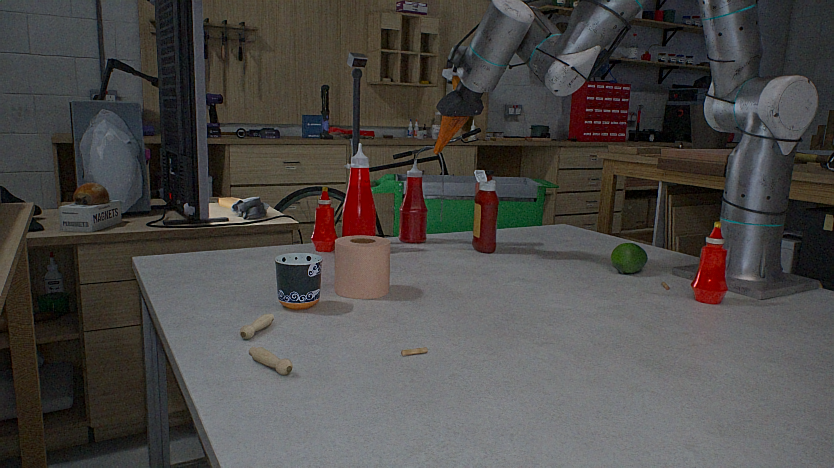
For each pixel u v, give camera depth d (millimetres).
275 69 4212
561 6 5080
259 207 2188
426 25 4471
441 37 4769
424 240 1658
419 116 4809
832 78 6464
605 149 5195
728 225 1332
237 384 781
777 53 6799
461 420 710
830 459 655
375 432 677
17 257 928
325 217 1497
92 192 1897
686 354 935
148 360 1414
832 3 6416
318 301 1128
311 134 4141
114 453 1969
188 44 1901
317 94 4386
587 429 700
